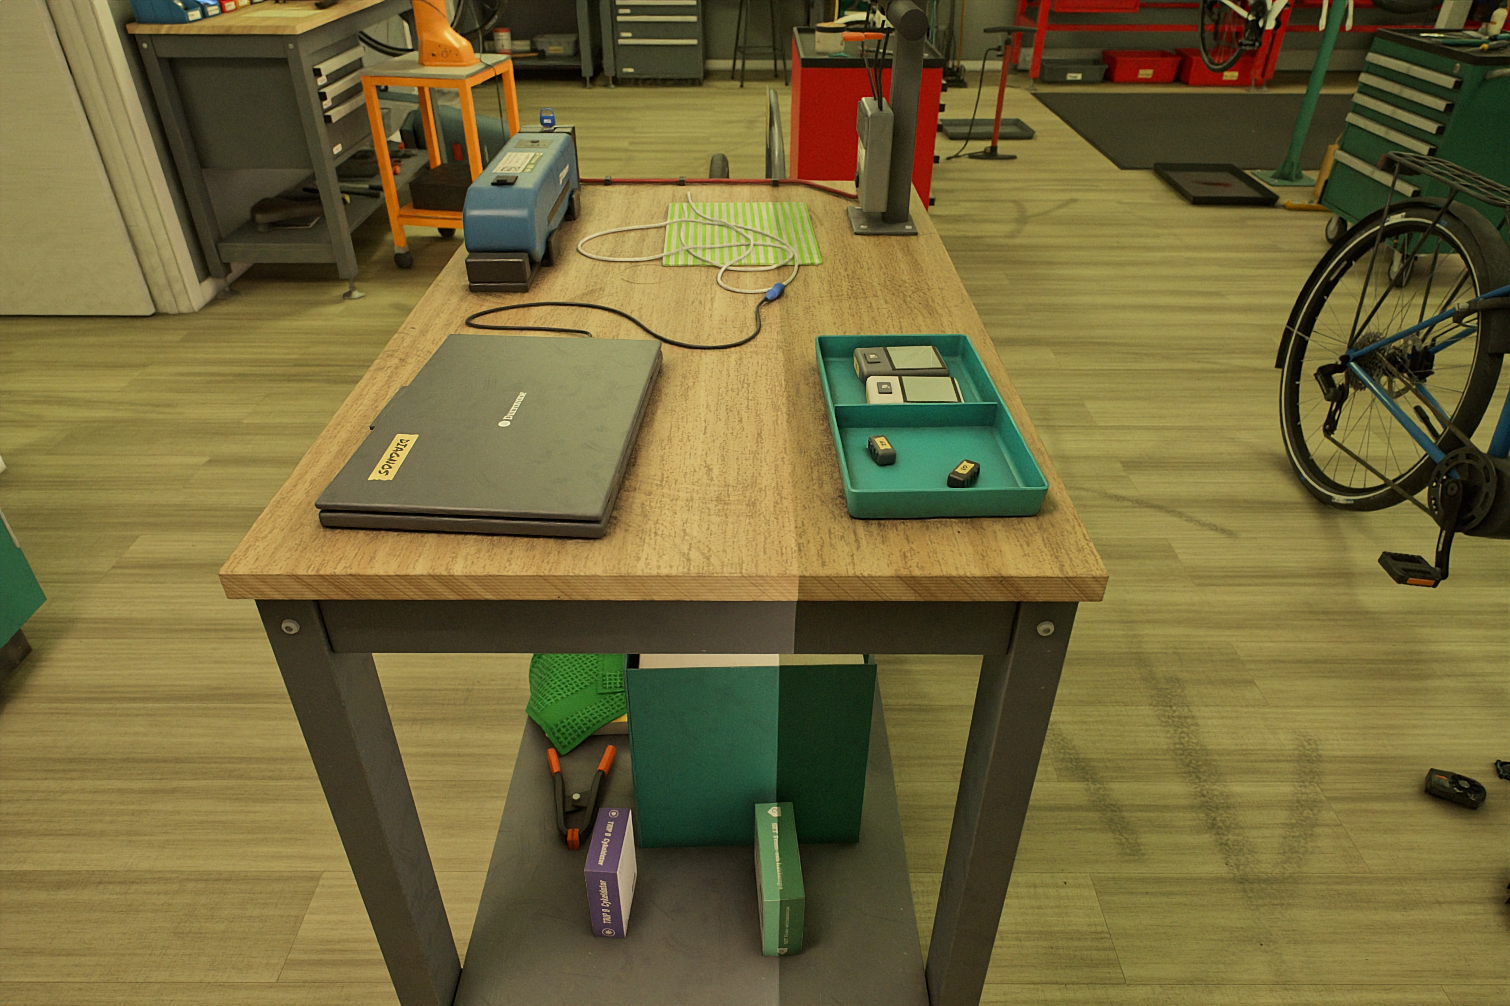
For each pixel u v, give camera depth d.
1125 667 1.946
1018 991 1.389
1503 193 2.012
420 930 1.000
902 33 1.045
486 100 6.443
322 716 0.818
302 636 0.768
